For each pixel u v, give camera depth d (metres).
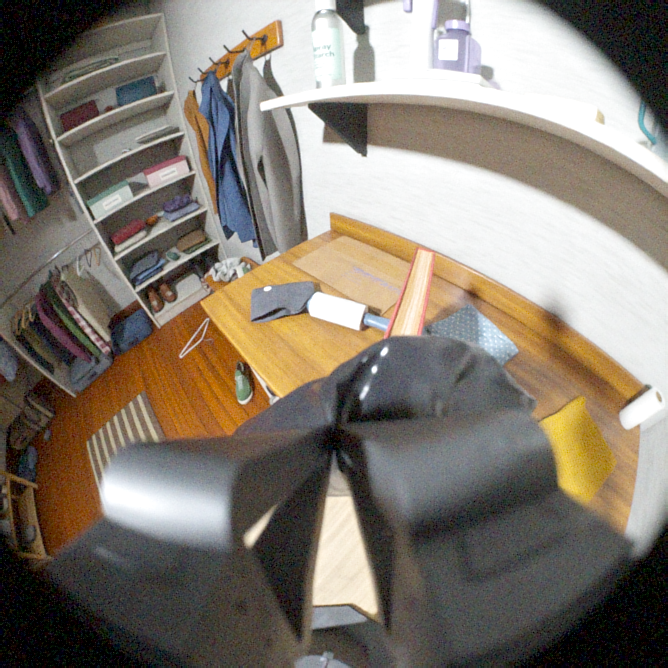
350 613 0.181
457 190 0.411
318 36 0.228
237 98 0.468
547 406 0.318
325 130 0.529
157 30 0.493
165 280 1.888
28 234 0.756
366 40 0.279
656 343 0.195
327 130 0.525
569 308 0.350
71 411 1.179
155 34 0.526
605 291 0.268
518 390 0.097
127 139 1.010
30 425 0.913
